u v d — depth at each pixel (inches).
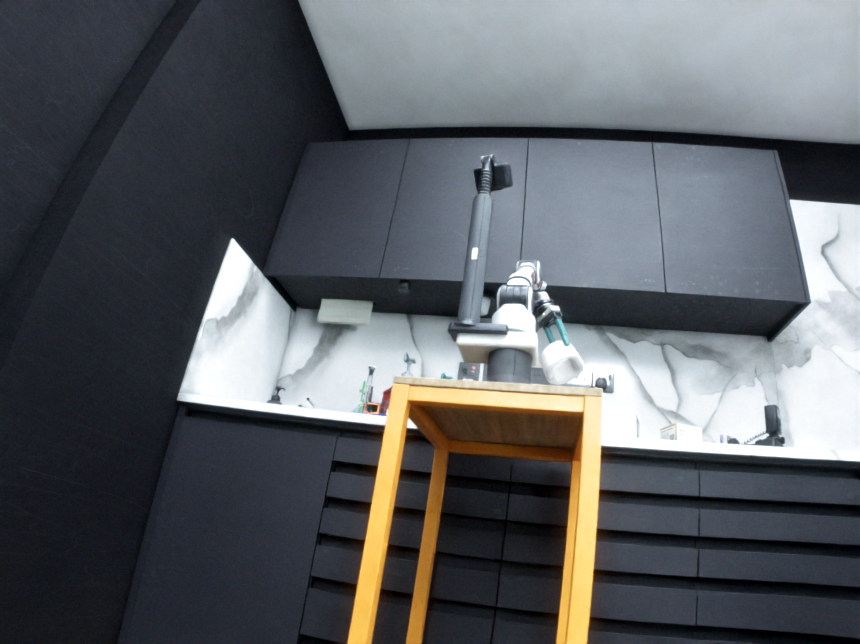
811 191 86.61
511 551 50.01
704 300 70.46
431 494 50.66
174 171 58.78
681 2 72.35
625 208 75.16
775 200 71.43
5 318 41.19
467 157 84.31
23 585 40.91
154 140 54.67
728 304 70.25
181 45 56.52
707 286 67.79
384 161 87.07
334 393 85.99
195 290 65.30
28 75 42.30
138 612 53.16
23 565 40.97
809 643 42.14
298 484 56.59
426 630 48.15
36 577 42.27
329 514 54.63
